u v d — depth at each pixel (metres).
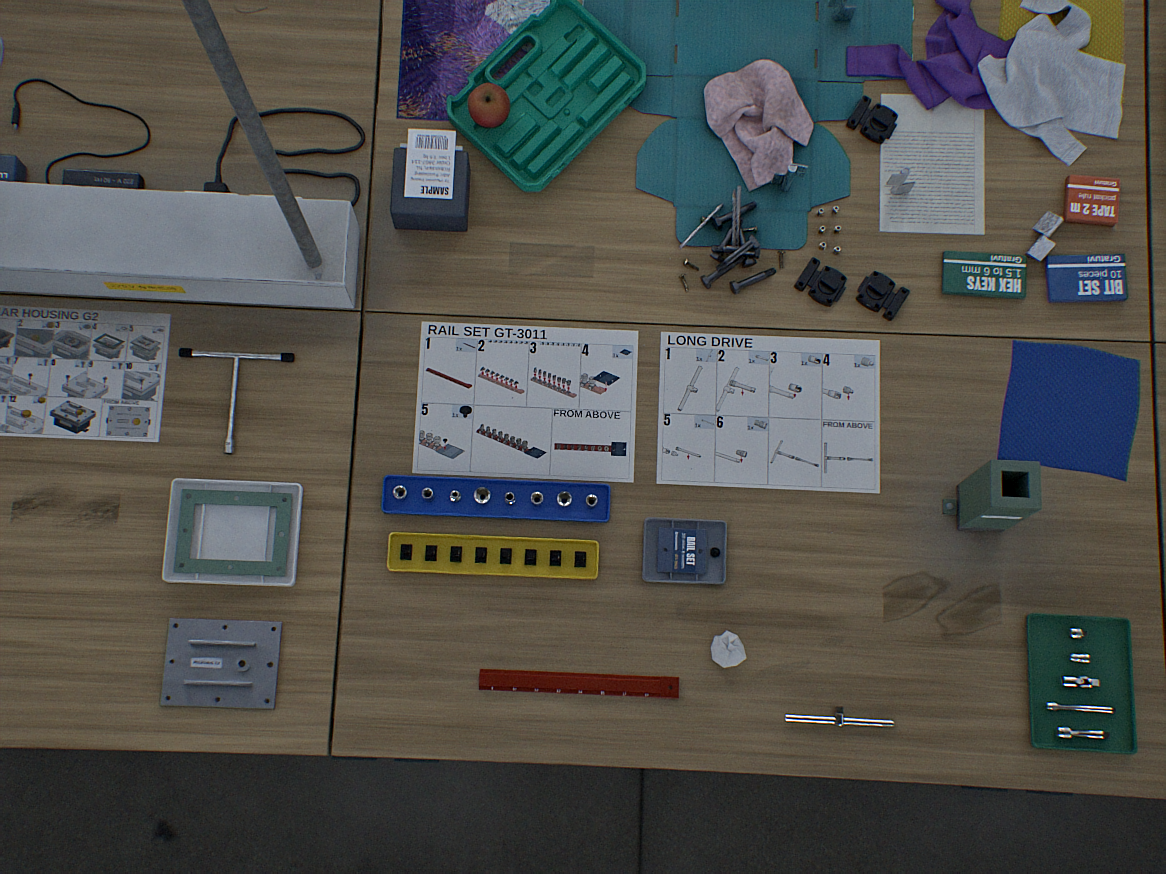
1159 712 2.385
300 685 2.382
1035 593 2.421
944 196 2.558
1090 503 2.452
